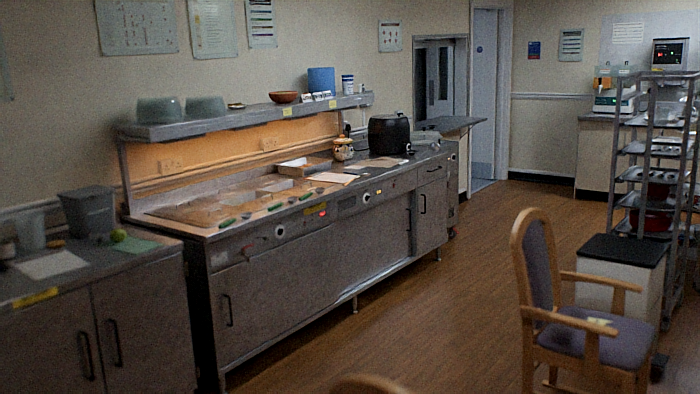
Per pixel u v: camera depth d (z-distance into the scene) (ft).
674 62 19.291
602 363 8.013
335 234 11.851
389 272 13.652
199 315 9.708
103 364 7.956
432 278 14.670
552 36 22.079
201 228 9.521
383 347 11.498
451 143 16.626
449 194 16.857
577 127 22.277
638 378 9.122
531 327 8.487
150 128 9.453
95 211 9.059
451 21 19.145
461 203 21.095
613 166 11.379
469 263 15.536
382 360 11.038
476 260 15.723
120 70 10.234
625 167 19.709
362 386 4.718
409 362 10.934
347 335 12.019
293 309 11.109
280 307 10.811
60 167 9.619
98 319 7.810
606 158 20.006
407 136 14.911
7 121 8.909
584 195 20.992
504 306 13.019
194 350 10.033
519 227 8.463
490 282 14.300
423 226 14.620
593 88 21.624
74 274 7.617
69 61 9.525
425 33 17.976
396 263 14.131
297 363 11.056
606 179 20.161
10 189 9.061
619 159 19.765
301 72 13.838
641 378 9.093
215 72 11.851
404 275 14.923
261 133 13.060
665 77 10.517
